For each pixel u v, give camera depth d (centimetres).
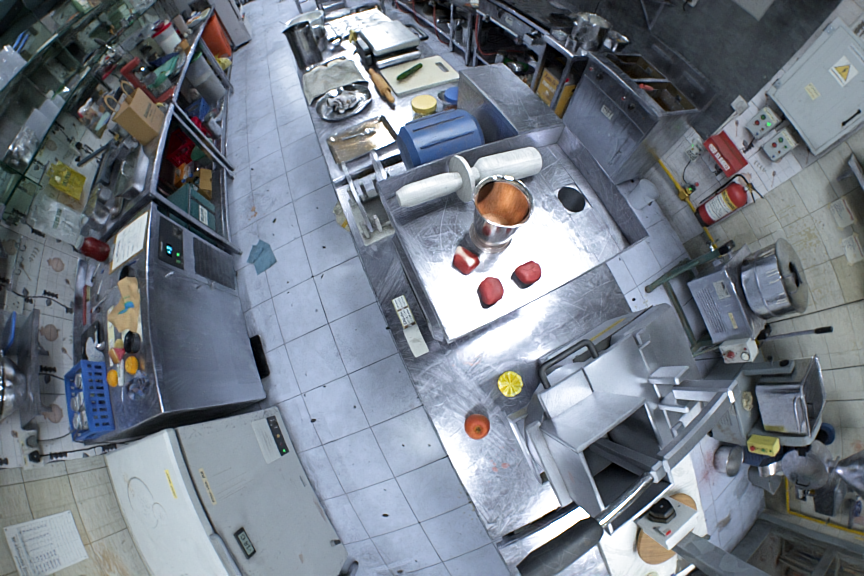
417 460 135.4
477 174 36.8
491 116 53.8
